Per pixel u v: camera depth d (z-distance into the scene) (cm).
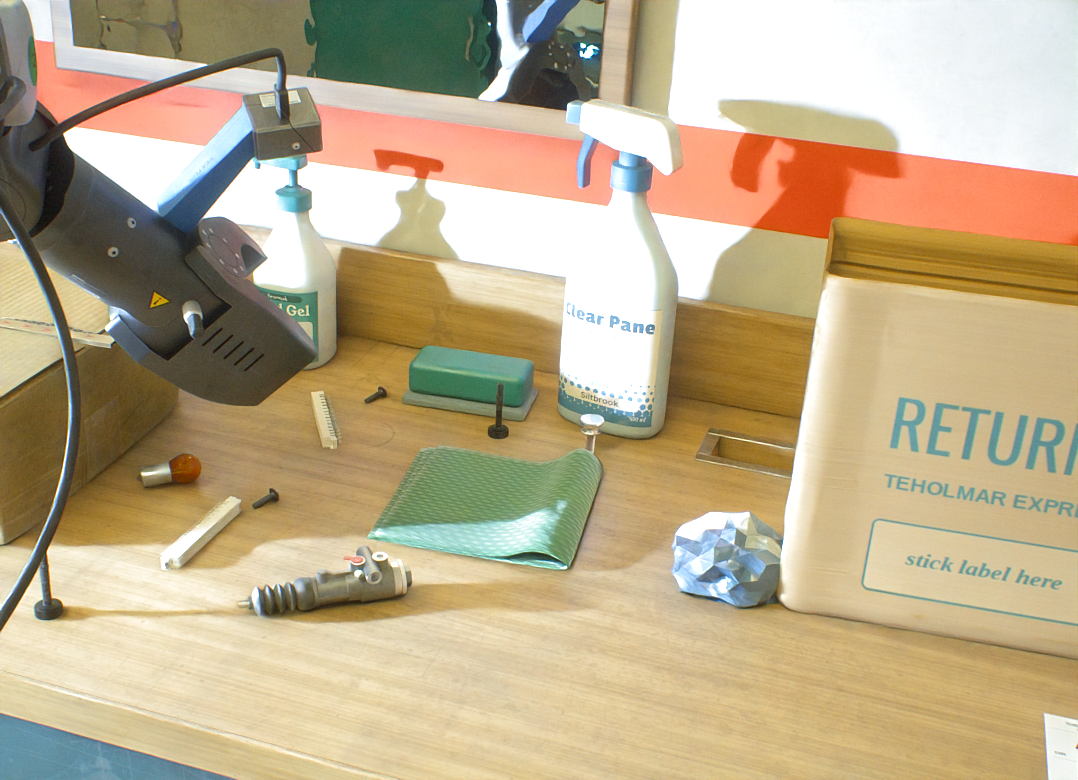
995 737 81.3
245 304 85.9
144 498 101.1
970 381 82.7
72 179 78.0
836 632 90.3
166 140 131.1
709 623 90.4
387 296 128.0
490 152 121.2
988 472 84.8
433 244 126.6
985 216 110.0
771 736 80.2
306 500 102.2
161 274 83.2
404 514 100.0
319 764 76.0
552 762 77.0
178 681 81.7
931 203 111.0
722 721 81.2
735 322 118.2
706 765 77.5
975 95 106.7
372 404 117.8
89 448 102.0
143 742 79.8
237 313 86.2
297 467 106.8
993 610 88.6
